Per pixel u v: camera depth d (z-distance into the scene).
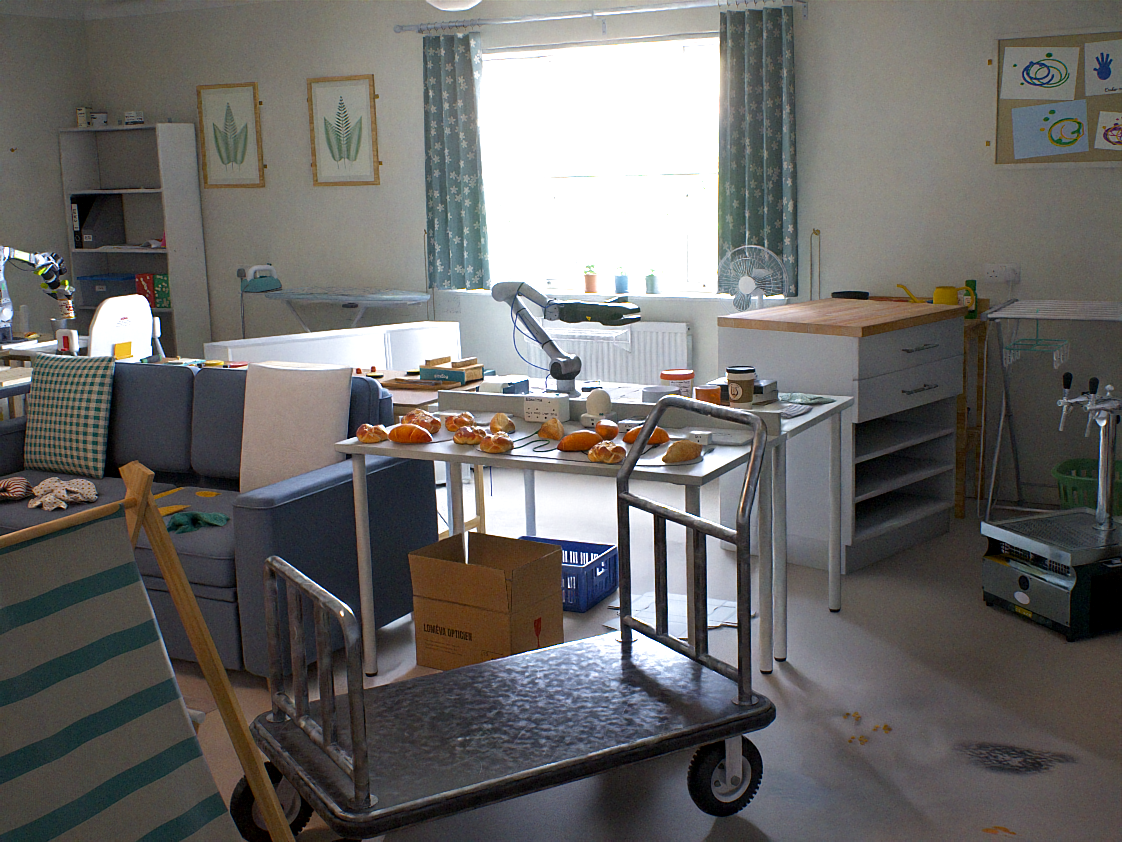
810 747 3.783
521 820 3.423
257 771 2.783
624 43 6.855
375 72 7.530
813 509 5.332
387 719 3.312
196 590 4.304
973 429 6.196
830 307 5.690
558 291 7.263
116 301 6.451
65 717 2.550
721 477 5.617
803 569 5.362
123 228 8.557
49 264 7.007
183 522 4.440
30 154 8.196
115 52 8.401
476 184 7.265
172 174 8.057
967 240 6.182
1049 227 6.007
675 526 6.029
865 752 3.741
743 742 3.384
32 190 8.223
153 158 8.360
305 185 7.889
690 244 6.987
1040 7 5.873
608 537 5.891
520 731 3.217
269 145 7.963
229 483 5.163
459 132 7.147
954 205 6.183
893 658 4.413
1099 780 3.539
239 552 4.171
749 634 3.307
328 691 2.993
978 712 3.979
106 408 5.210
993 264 6.137
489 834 3.358
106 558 2.720
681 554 5.611
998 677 4.231
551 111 7.130
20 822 2.399
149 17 8.225
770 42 6.322
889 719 3.949
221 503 4.778
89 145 8.519
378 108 7.561
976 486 6.302
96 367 5.217
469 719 3.295
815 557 5.360
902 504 5.727
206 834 2.701
